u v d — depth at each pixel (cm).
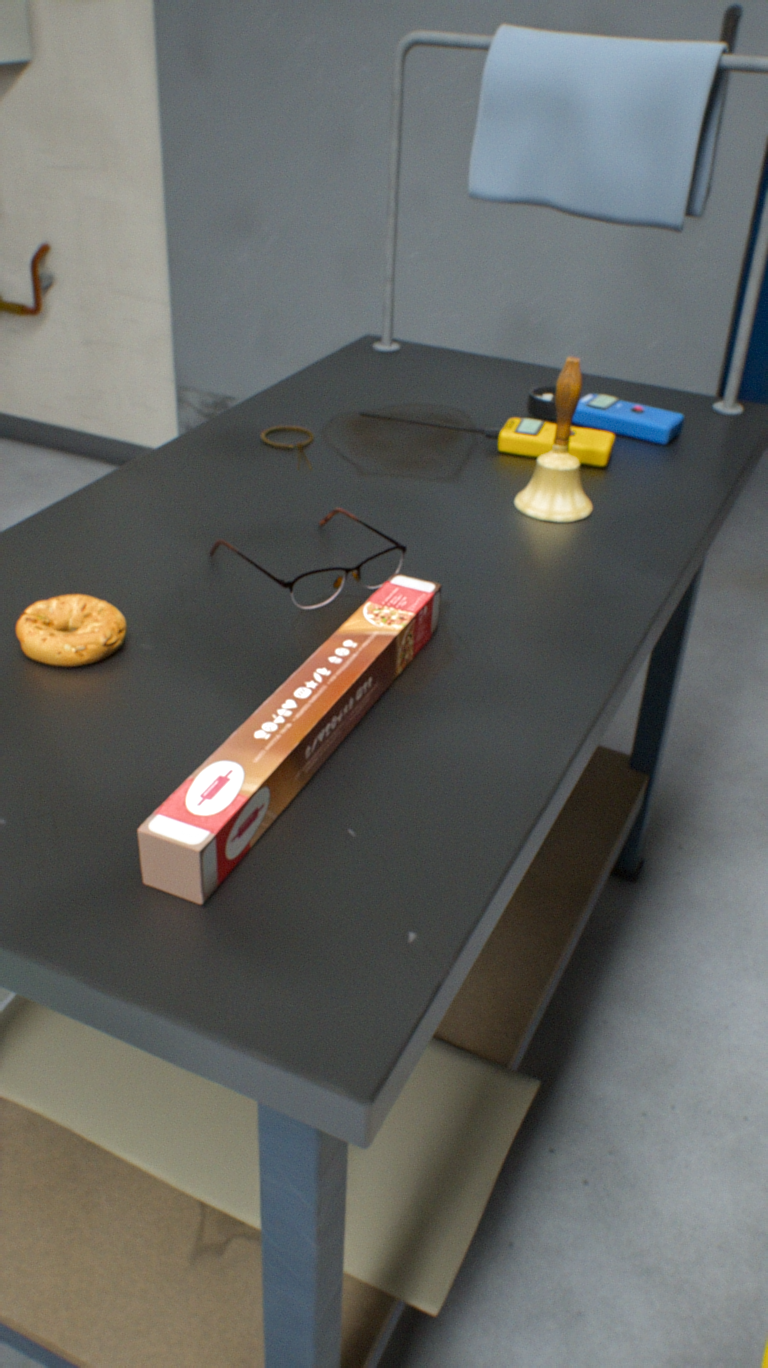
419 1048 65.9
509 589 108.0
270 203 268.4
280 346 285.4
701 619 271.5
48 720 87.2
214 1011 64.3
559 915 155.1
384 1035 63.4
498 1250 138.1
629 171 141.1
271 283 278.2
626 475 132.7
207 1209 117.3
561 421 118.8
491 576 110.1
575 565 112.8
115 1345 105.7
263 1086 62.9
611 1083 159.1
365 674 87.2
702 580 288.4
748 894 192.4
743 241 228.8
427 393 154.0
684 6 214.1
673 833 204.9
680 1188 146.0
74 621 96.7
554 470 120.1
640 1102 156.7
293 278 275.0
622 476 132.4
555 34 140.1
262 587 106.3
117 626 94.8
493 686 93.8
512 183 147.4
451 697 92.1
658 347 245.8
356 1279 111.9
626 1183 146.3
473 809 80.3
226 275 282.4
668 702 174.8
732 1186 146.5
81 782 81.0
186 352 298.2
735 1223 142.3
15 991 69.5
